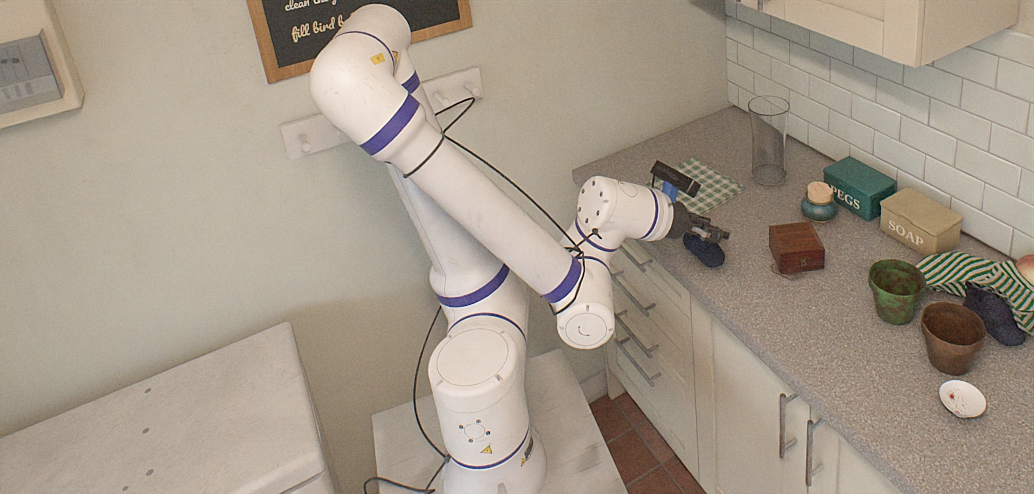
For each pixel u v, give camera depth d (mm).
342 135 1618
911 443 1179
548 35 1951
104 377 1574
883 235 1677
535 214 2078
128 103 1469
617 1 2040
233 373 1537
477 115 1900
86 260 1499
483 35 1851
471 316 1327
